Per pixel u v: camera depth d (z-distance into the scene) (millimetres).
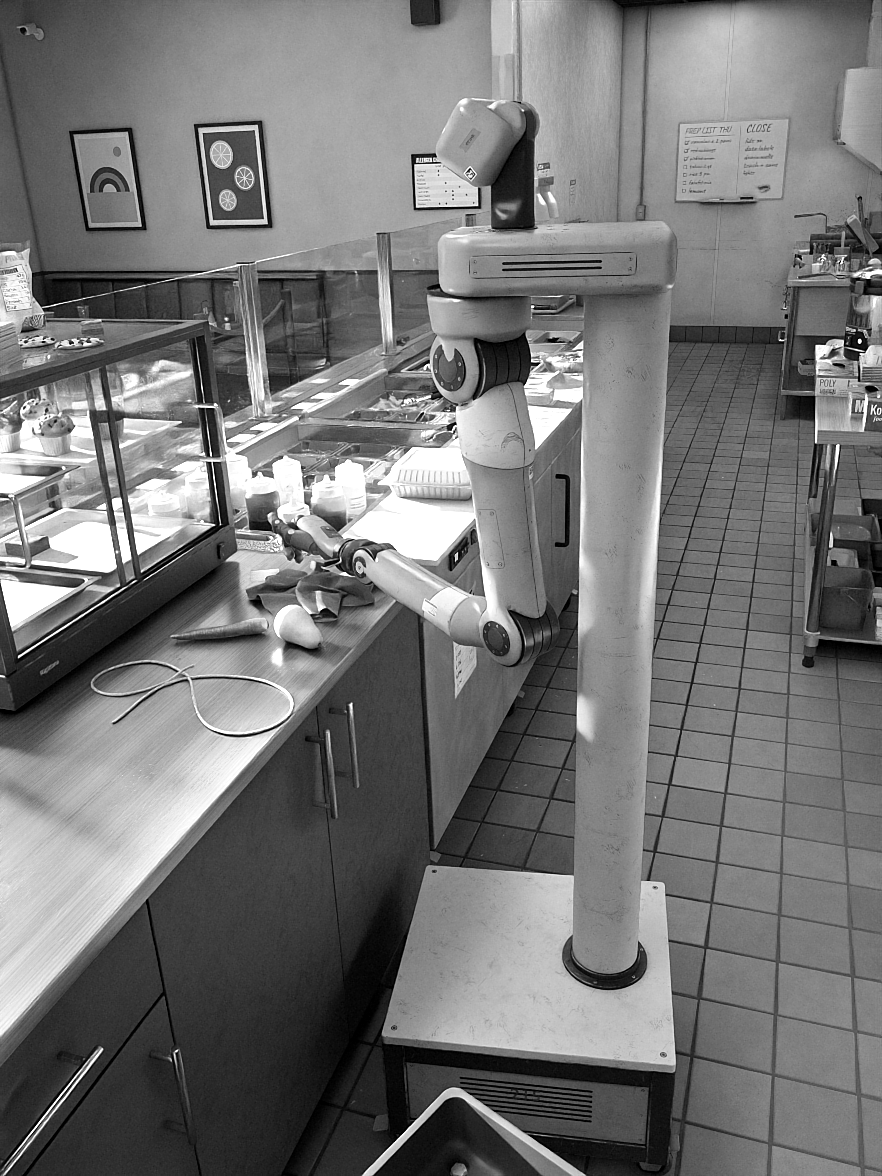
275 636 1795
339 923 1860
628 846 1713
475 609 1613
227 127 6653
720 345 9253
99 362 1665
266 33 6349
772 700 3323
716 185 8861
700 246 9105
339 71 6298
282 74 6417
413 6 5914
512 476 1463
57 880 1199
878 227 8207
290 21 6274
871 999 2151
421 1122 910
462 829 2747
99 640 1734
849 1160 1814
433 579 1717
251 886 1509
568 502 3311
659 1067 1663
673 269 1293
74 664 1677
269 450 3084
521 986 1826
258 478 2491
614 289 1311
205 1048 1421
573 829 2729
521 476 1470
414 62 6137
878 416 3093
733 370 8205
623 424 1416
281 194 6727
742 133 8640
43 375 1542
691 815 2768
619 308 1356
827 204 8654
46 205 7319
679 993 2189
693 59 8549
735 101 8572
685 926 2374
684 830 2708
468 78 6075
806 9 8159
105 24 6655
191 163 6843
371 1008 2180
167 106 6740
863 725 3161
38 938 1109
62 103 6970
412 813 2208
